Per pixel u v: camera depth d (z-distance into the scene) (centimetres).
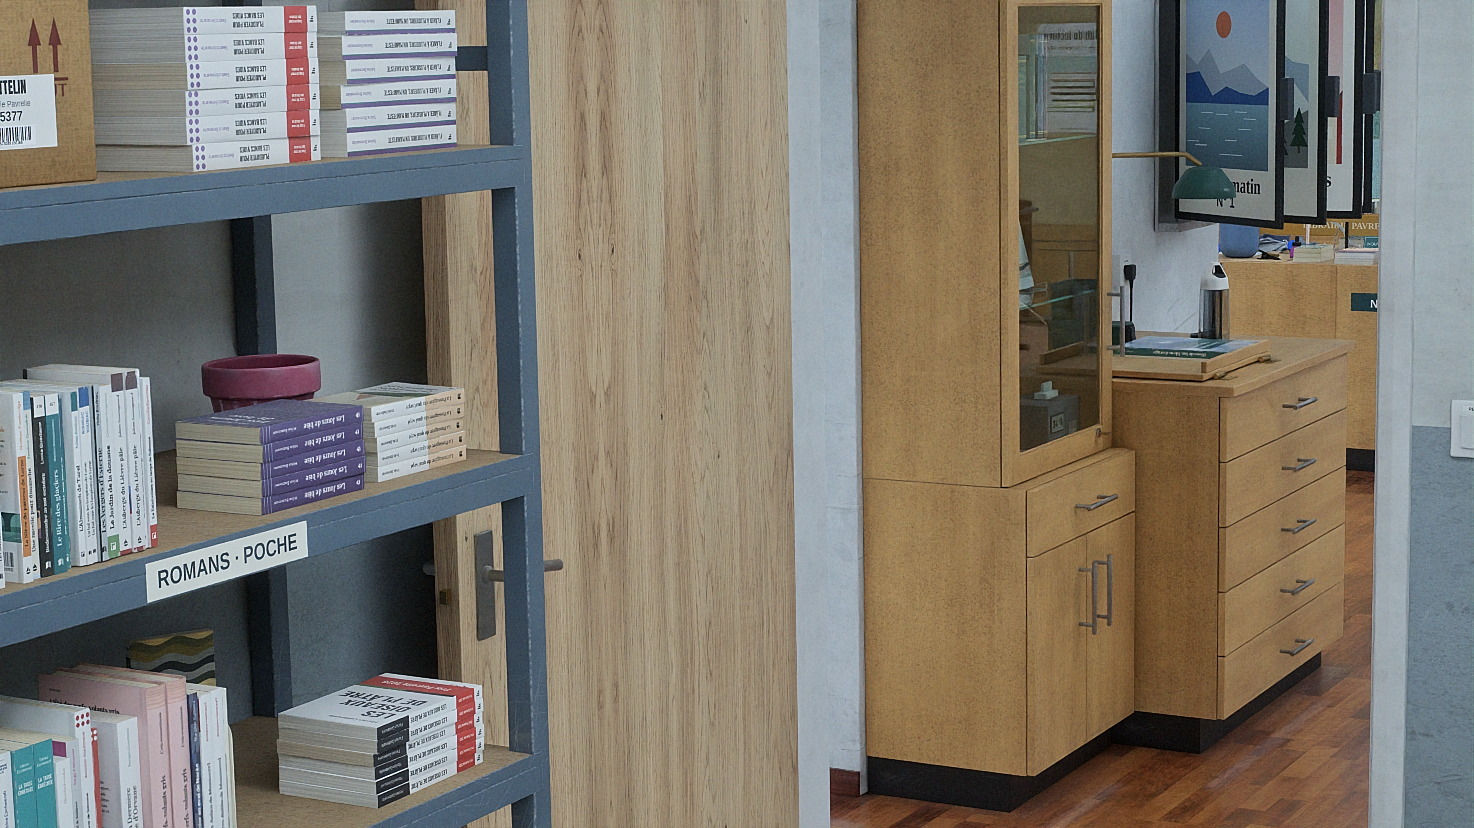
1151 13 752.0
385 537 381.7
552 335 385.3
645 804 417.3
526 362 329.3
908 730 611.5
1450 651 406.6
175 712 278.9
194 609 346.4
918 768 611.8
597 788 403.6
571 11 385.4
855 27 593.3
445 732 324.9
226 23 282.3
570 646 394.3
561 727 393.2
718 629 436.3
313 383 322.4
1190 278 792.0
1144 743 653.0
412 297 384.2
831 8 593.2
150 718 276.1
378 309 377.3
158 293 337.1
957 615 601.3
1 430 257.2
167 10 277.4
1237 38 729.7
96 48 282.8
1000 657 597.5
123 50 281.0
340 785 315.7
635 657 412.0
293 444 296.0
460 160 314.6
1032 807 605.6
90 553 266.6
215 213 277.0
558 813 393.7
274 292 357.1
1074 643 613.9
